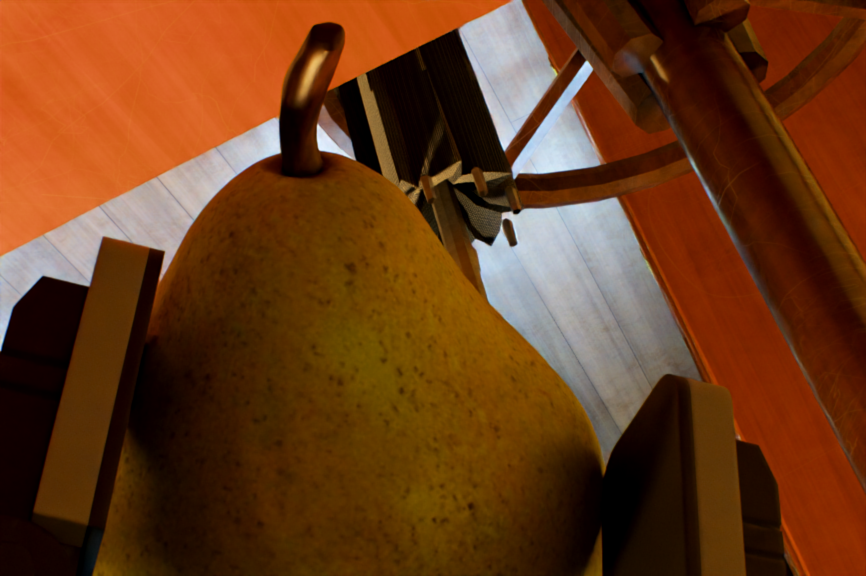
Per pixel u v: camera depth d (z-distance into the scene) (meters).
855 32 0.870
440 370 0.176
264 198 0.176
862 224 1.085
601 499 0.191
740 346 1.070
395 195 0.182
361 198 0.177
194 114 0.292
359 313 0.172
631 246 1.858
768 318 1.074
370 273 0.173
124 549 0.174
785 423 1.030
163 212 1.597
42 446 0.152
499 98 1.609
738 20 0.729
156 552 0.171
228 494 0.169
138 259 0.166
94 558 0.148
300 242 0.173
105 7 0.267
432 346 0.176
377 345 0.172
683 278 1.113
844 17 0.877
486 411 0.177
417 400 0.173
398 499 0.169
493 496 0.173
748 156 0.678
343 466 0.169
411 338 0.175
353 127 0.774
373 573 0.167
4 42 0.266
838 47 0.878
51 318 0.162
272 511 0.167
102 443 0.150
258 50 0.284
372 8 0.284
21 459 0.151
